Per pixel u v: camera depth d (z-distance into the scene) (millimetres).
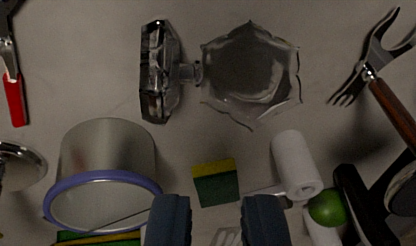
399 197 273
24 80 330
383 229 459
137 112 384
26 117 357
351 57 371
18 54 308
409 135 304
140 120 394
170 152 446
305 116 433
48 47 307
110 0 284
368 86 355
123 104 372
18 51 306
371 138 492
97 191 427
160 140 425
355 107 435
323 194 558
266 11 314
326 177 556
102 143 354
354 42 357
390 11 335
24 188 432
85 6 285
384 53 351
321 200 549
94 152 346
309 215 612
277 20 323
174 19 306
